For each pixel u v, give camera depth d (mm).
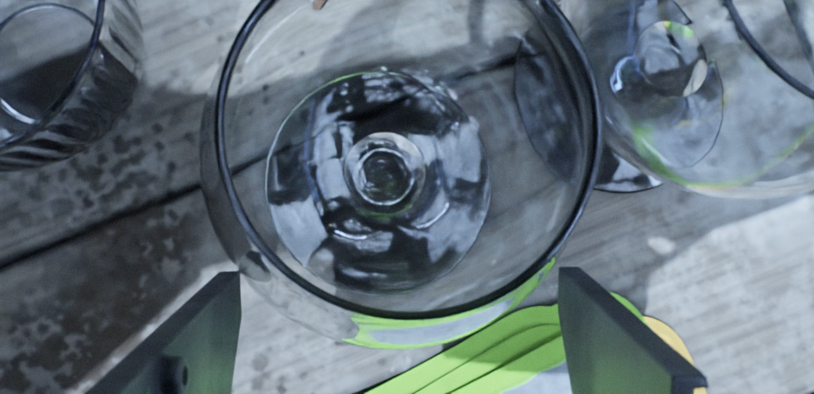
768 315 288
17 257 282
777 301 288
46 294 273
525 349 272
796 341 288
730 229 288
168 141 278
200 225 277
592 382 145
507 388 265
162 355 117
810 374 288
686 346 286
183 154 278
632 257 286
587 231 285
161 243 275
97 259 274
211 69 280
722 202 289
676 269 287
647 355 112
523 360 268
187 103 279
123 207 278
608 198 286
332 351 278
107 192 276
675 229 287
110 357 273
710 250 288
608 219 286
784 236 290
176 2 280
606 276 285
